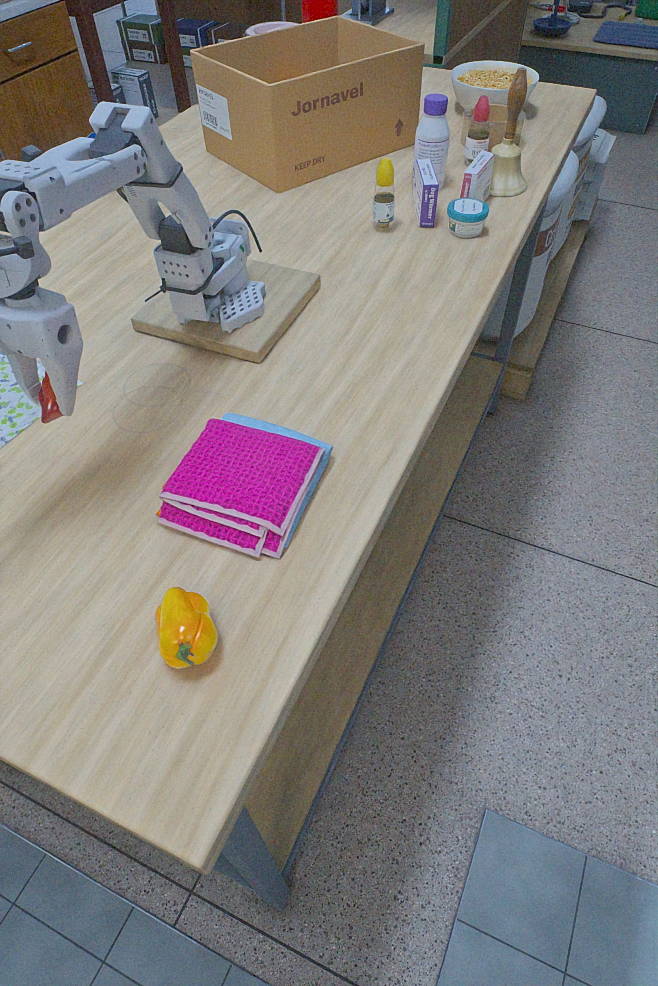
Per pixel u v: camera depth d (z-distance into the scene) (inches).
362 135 38.97
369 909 42.51
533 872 43.62
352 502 22.19
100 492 22.67
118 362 27.49
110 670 18.26
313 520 21.71
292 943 41.33
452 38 57.73
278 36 40.26
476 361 67.90
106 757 16.67
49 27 84.29
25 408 25.58
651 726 50.16
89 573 20.44
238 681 18.00
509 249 33.16
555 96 47.81
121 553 20.93
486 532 62.84
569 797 46.87
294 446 22.27
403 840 45.21
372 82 37.07
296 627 19.08
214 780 16.26
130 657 18.52
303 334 28.59
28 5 80.63
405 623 56.47
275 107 34.13
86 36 90.08
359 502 22.19
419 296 30.42
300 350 27.83
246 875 31.03
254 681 17.99
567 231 83.51
